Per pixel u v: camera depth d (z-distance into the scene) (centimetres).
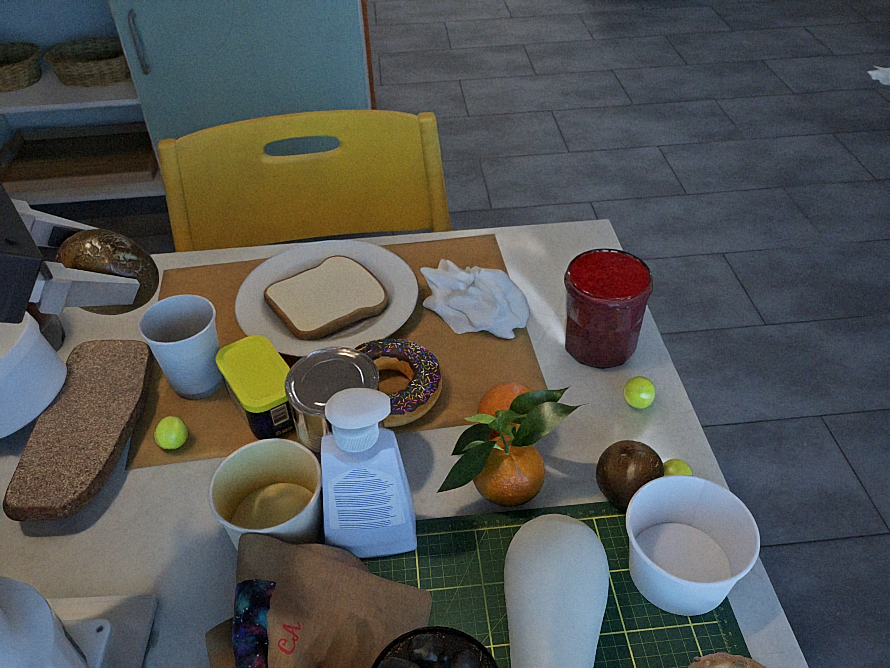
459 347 81.8
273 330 82.1
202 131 112.4
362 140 117.4
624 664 56.4
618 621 58.8
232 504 65.6
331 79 208.3
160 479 70.0
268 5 194.1
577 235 96.1
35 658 49.1
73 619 59.0
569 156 257.0
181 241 118.2
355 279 87.1
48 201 226.2
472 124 275.0
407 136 116.7
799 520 152.1
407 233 226.8
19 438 74.0
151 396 77.6
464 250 94.3
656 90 291.1
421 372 74.6
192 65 202.1
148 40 196.8
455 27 341.1
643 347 81.1
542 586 53.5
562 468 69.8
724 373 182.0
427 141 116.6
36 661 49.0
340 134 116.7
